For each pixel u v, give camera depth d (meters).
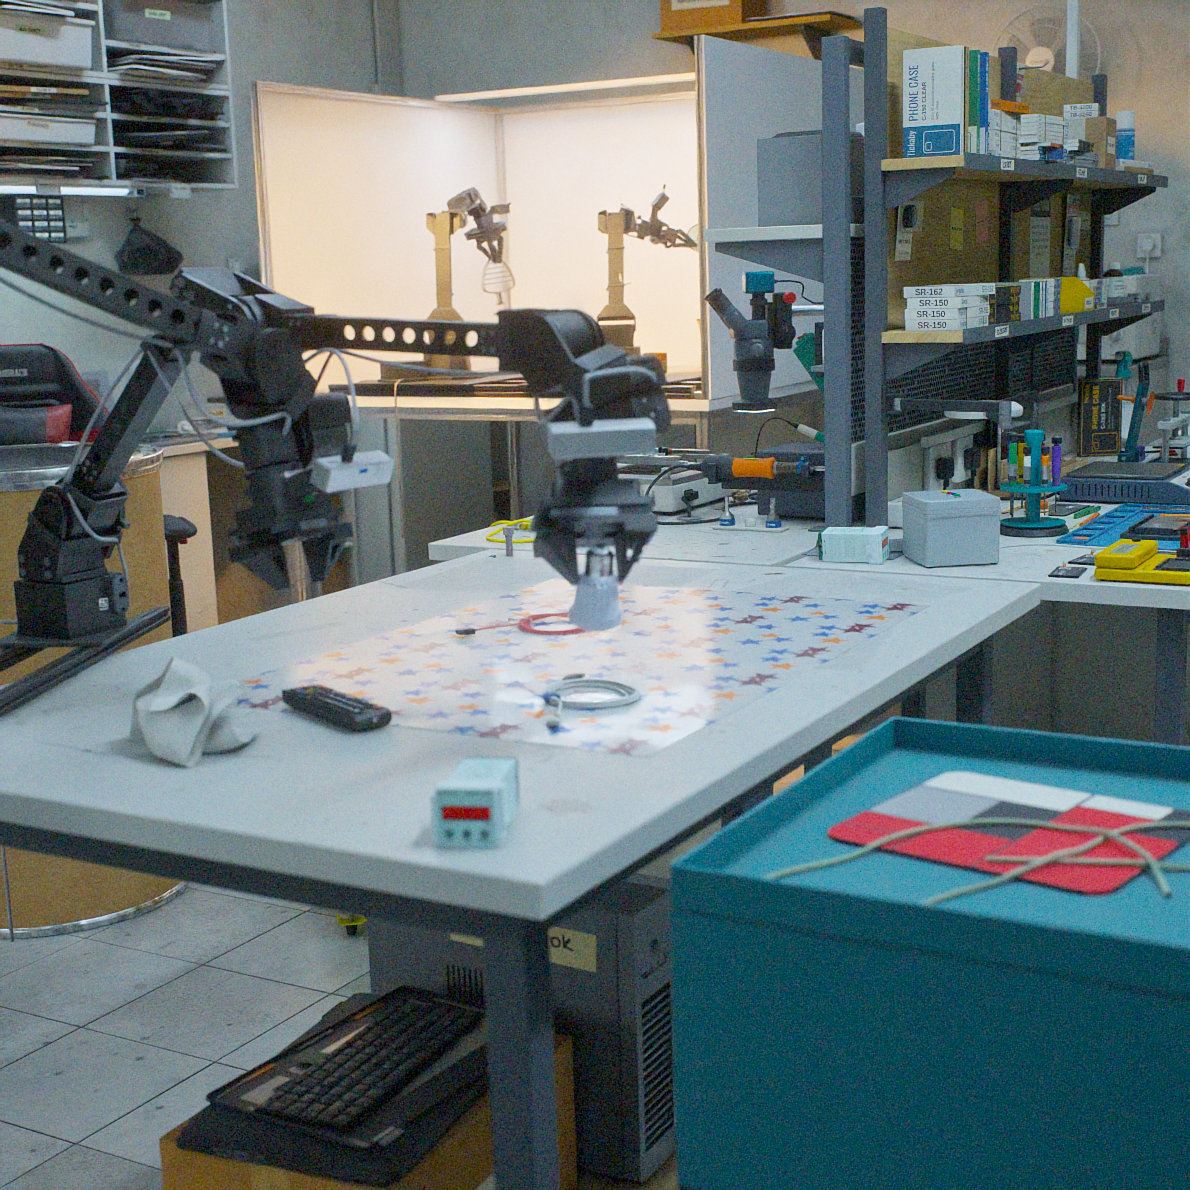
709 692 1.843
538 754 1.633
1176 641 2.456
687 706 1.788
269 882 1.504
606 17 6.382
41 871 3.388
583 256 5.750
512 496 6.002
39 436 4.434
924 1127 1.214
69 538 2.073
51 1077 2.800
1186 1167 1.125
